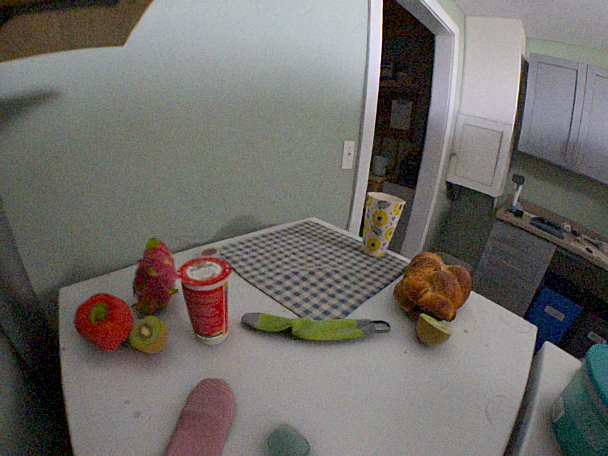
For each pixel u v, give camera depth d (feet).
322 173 3.168
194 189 2.294
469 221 6.652
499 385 0.929
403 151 7.729
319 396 0.982
